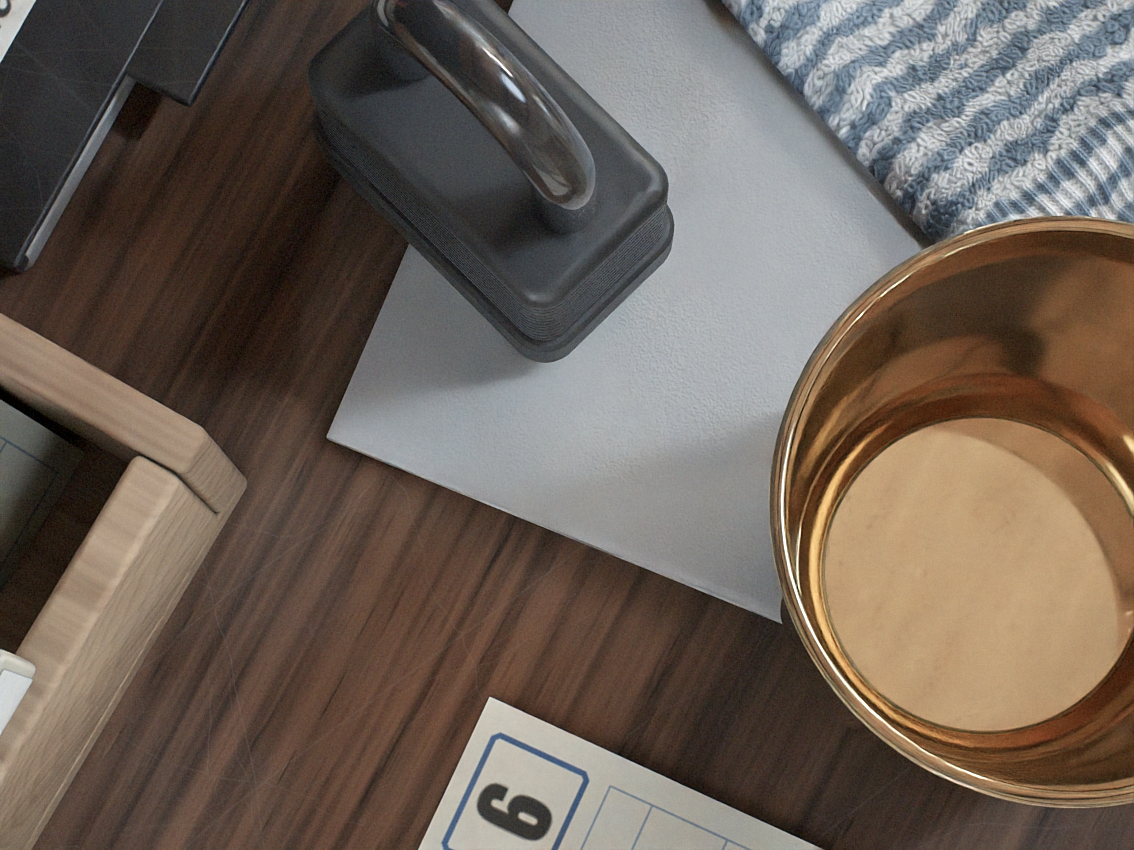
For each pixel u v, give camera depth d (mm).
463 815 533
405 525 541
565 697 537
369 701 537
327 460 542
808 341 540
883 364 497
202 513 513
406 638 538
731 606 539
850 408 509
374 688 537
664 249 526
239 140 550
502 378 540
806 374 437
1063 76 538
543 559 540
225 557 540
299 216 548
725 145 545
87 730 521
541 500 537
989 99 537
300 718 536
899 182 539
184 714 537
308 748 536
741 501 537
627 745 536
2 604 531
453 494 542
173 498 483
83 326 546
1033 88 538
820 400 463
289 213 548
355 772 535
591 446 538
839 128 541
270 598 539
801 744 536
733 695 537
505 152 493
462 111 494
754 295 541
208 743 536
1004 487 531
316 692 537
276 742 536
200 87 536
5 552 528
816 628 524
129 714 537
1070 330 495
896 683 527
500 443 538
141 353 545
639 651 538
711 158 545
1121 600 529
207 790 535
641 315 541
